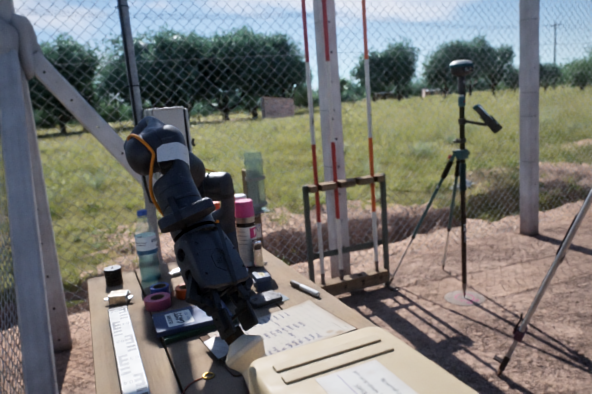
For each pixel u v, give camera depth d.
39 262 2.103
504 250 4.044
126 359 1.074
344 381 0.585
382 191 3.351
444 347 2.600
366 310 3.123
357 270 3.856
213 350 1.101
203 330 1.227
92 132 2.819
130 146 0.843
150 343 1.195
